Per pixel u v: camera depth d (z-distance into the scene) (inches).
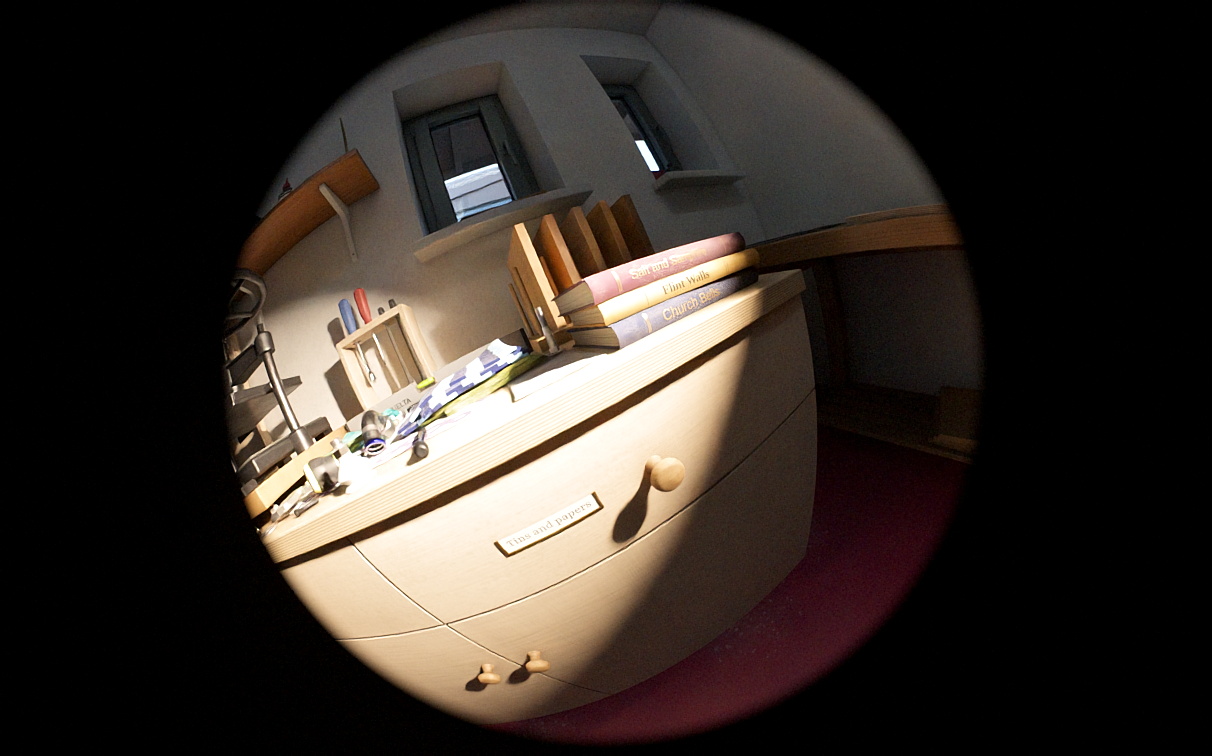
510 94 24.72
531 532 8.37
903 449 23.40
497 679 7.16
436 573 7.14
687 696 11.64
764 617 17.11
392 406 17.42
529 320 27.65
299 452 10.47
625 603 10.51
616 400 8.48
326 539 4.99
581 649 10.06
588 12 18.16
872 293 26.58
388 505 6.09
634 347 9.29
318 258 17.41
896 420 21.76
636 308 9.87
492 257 25.43
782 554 16.41
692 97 31.90
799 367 13.01
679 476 8.85
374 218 19.67
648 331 9.99
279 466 12.98
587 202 28.26
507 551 8.10
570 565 9.10
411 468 6.40
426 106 22.65
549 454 8.37
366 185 17.05
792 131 23.46
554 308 16.97
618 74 31.25
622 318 9.84
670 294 10.25
